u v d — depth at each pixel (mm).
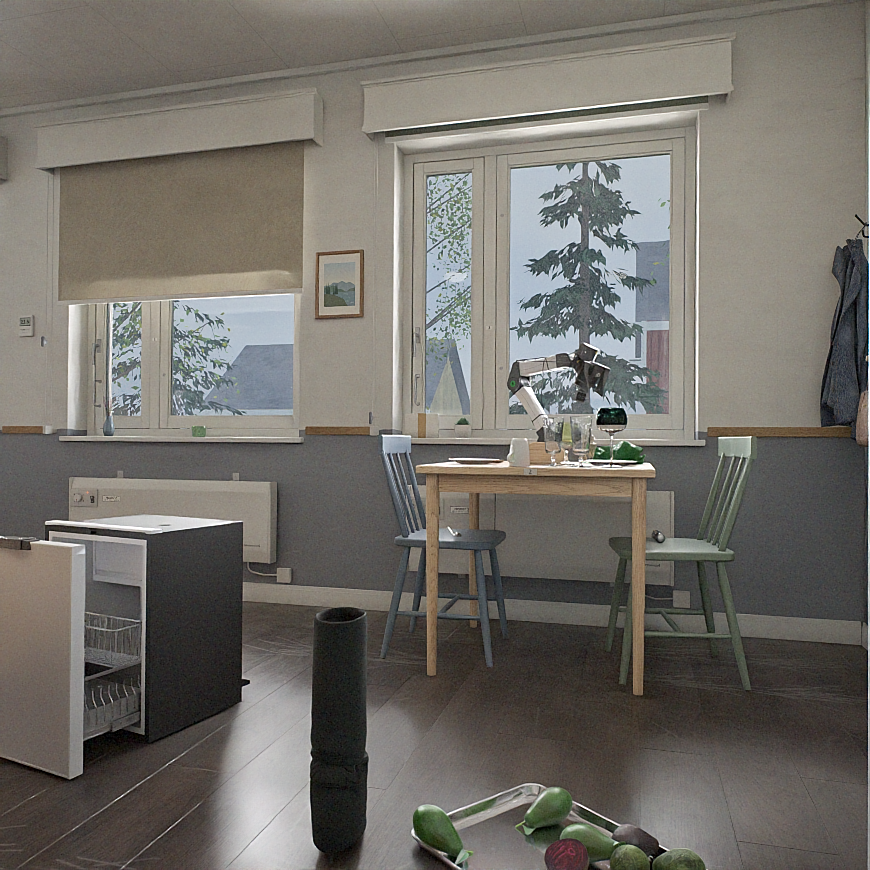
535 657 2827
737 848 1502
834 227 3087
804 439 3110
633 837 1431
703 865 1345
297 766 1866
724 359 3196
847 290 2873
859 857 1472
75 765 1786
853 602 3055
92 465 4054
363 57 3611
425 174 3731
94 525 2097
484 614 2716
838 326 2847
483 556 3370
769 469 3144
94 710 1876
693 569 3222
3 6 3207
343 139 3678
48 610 1818
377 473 3613
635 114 3259
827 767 1882
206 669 2170
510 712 2249
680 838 1538
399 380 3696
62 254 4071
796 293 3123
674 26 3265
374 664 2723
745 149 3182
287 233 3710
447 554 3415
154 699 1999
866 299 2856
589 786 1768
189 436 4068
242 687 2460
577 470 2424
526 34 3397
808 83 3119
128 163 3967
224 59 3639
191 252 3855
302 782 1778
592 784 1779
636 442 3262
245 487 3706
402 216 3730
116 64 3696
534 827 1529
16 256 4204
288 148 3717
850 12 3079
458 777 1811
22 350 4186
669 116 3290
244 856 1460
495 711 2257
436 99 3436
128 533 2027
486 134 3496
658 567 3167
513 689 2459
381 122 3507
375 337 3623
